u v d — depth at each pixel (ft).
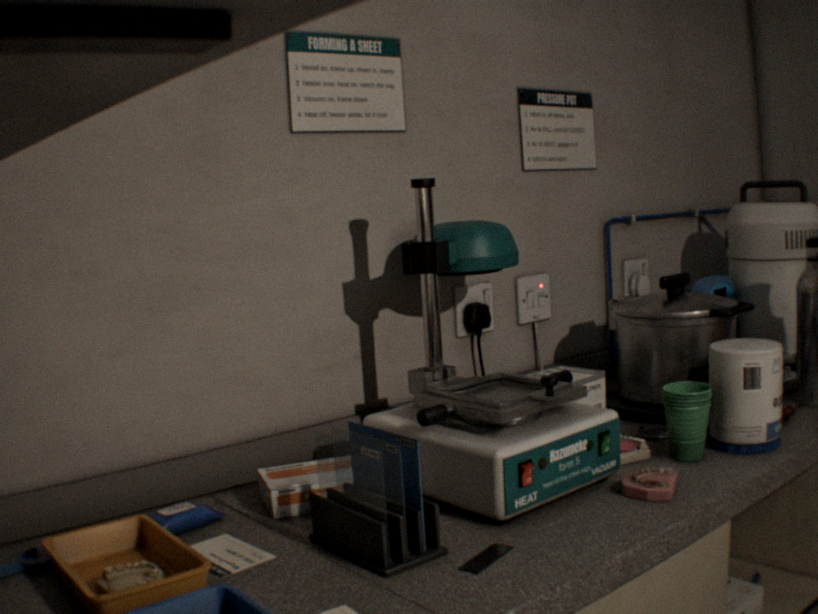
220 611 2.460
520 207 4.991
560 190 5.212
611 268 5.487
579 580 2.690
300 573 2.863
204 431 3.772
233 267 3.828
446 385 3.713
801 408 4.408
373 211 4.313
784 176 6.729
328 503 3.033
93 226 3.391
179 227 3.645
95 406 3.434
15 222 3.173
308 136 4.041
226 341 3.825
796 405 4.480
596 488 3.516
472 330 4.759
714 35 6.347
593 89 5.381
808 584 4.824
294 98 3.965
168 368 3.646
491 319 4.849
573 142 5.255
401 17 4.356
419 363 4.561
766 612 4.566
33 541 3.181
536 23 5.013
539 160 5.061
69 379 3.356
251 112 3.836
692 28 6.134
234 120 3.783
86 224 3.371
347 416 4.278
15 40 0.579
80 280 3.368
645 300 4.590
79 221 3.350
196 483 3.709
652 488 3.303
